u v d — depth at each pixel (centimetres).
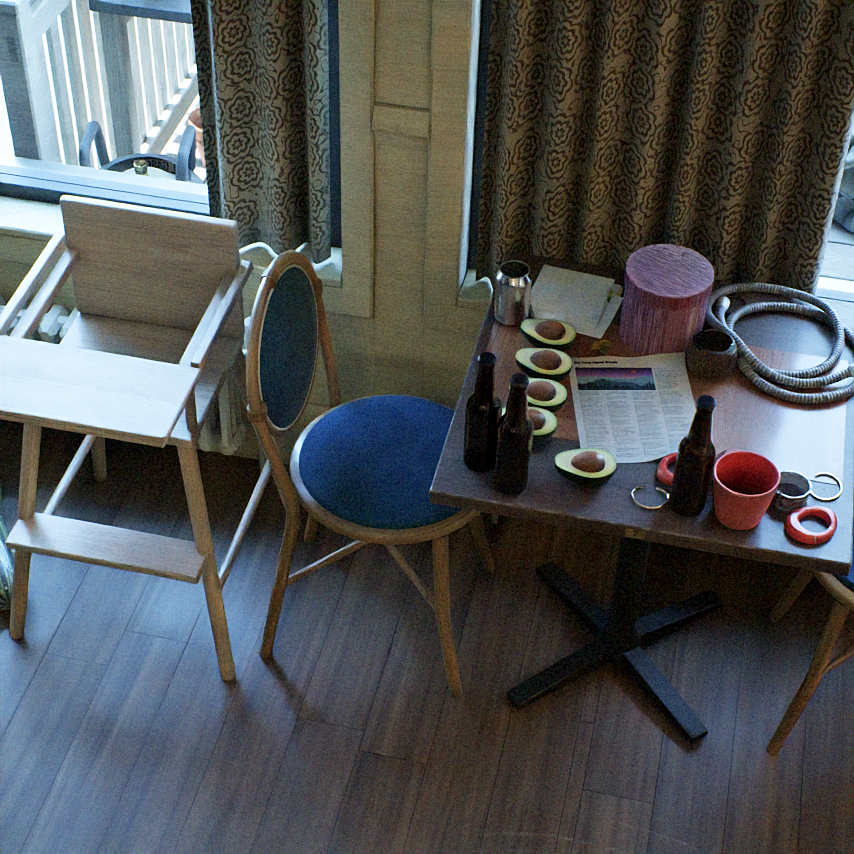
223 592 348.7
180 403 279.9
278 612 325.9
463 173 313.7
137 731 321.3
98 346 318.7
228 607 345.6
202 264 310.1
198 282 313.4
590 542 361.8
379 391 357.6
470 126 312.4
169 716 324.1
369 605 346.8
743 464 264.0
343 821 306.8
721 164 307.0
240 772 314.5
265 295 285.8
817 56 287.8
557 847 303.5
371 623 343.1
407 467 309.0
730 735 323.3
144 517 364.8
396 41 297.4
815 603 349.7
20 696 327.1
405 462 310.0
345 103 308.4
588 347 296.5
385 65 301.3
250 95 321.3
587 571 355.3
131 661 334.3
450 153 310.4
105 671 332.3
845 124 290.5
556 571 351.2
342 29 297.7
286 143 324.4
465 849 302.7
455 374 349.1
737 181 305.6
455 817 307.9
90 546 314.9
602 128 303.8
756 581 354.1
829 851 304.0
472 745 320.3
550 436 274.4
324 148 322.5
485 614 345.5
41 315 301.9
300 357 301.6
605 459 268.6
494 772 315.7
